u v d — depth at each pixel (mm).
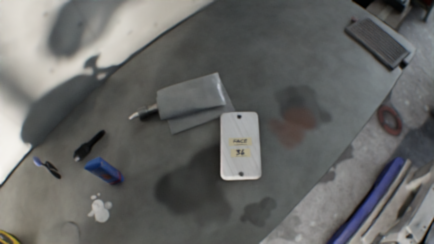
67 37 528
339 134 578
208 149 599
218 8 761
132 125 642
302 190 546
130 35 673
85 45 587
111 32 618
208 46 703
